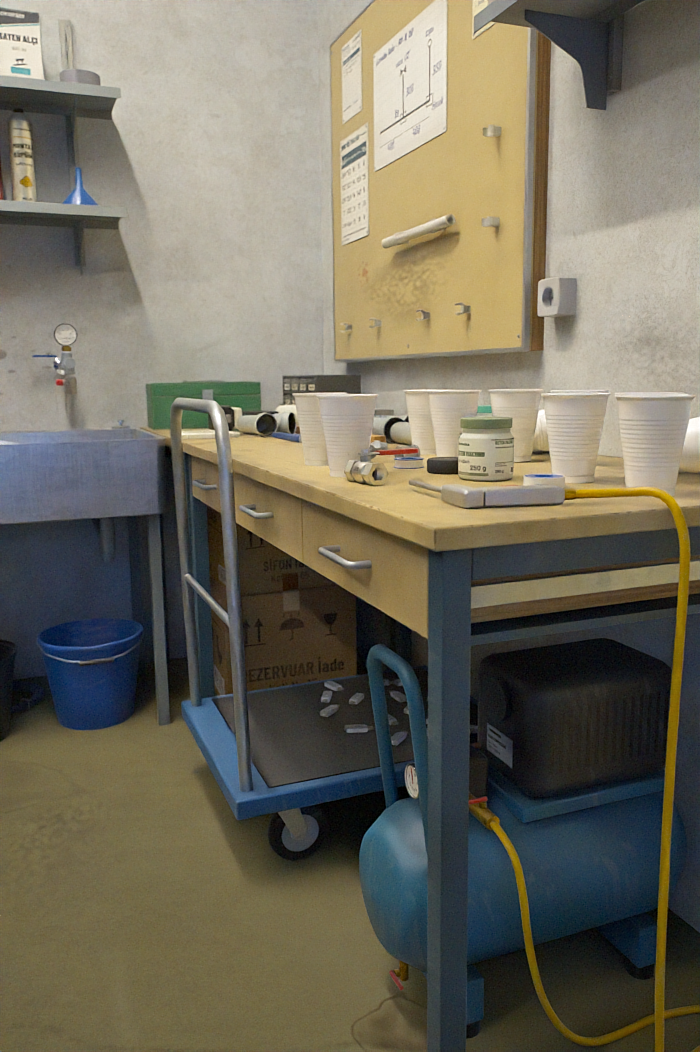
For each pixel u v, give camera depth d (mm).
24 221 2548
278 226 2853
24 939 1474
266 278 2865
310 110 2834
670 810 1008
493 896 1212
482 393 2005
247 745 1589
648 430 1029
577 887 1263
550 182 1701
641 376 1499
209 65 2695
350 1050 1221
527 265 1719
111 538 2456
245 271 2835
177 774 2082
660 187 1423
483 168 1840
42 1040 1247
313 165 2865
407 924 1203
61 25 2509
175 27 2642
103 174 2630
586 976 1365
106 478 2187
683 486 1146
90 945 1456
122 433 2684
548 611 1008
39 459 2119
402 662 1186
